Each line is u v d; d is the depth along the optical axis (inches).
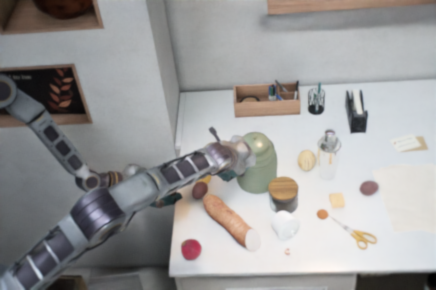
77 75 92.34
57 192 112.31
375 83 108.70
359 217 88.03
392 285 94.62
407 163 94.44
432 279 91.24
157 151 103.43
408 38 102.19
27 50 89.51
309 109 104.29
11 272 61.28
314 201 90.99
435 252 82.54
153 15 88.25
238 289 87.66
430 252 82.62
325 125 102.36
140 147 102.93
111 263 128.06
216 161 69.64
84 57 89.96
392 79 108.46
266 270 83.28
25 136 102.27
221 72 109.04
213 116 106.89
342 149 98.00
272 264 83.86
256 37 103.39
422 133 98.70
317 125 102.55
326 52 104.95
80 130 100.70
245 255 85.38
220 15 100.62
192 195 92.73
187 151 101.34
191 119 106.92
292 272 82.84
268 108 104.10
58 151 80.59
